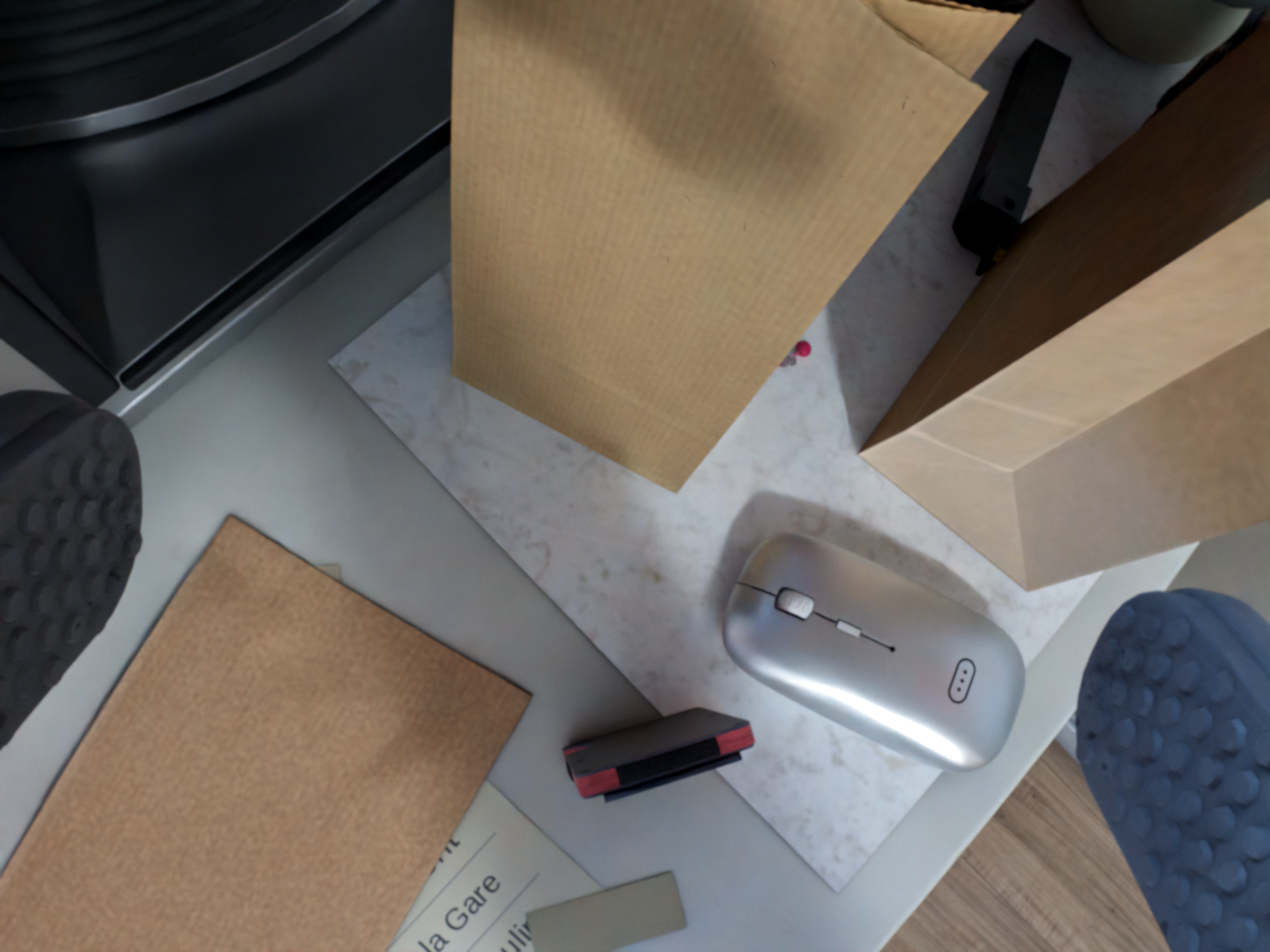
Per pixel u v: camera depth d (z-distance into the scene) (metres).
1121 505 0.277
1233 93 0.234
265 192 0.306
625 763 0.238
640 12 0.158
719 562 0.332
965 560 0.345
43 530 0.078
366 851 0.293
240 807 0.291
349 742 0.301
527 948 0.294
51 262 0.291
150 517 0.311
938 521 0.347
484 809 0.303
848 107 0.156
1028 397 0.266
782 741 0.320
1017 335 0.265
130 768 0.289
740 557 0.334
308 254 0.318
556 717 0.313
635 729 0.303
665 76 0.170
